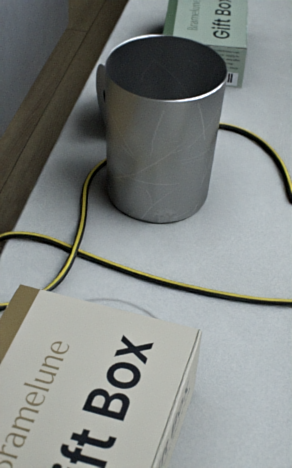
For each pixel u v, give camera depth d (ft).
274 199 2.361
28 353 1.692
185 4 2.826
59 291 2.080
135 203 2.232
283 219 2.304
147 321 1.766
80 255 2.160
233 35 2.693
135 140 2.089
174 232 2.248
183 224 2.271
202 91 2.255
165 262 2.168
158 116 2.018
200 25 2.729
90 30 6.134
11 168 4.983
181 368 1.682
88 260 2.160
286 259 2.195
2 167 4.986
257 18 3.077
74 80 5.663
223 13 2.793
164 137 2.061
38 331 1.734
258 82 2.773
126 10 3.071
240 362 1.949
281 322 2.041
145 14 3.056
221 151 2.502
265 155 2.499
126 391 1.637
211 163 2.233
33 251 2.173
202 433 1.807
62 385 1.640
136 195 2.211
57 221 2.257
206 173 2.225
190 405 1.858
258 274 2.152
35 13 5.356
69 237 2.216
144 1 3.126
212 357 1.956
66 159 2.443
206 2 2.842
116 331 1.743
